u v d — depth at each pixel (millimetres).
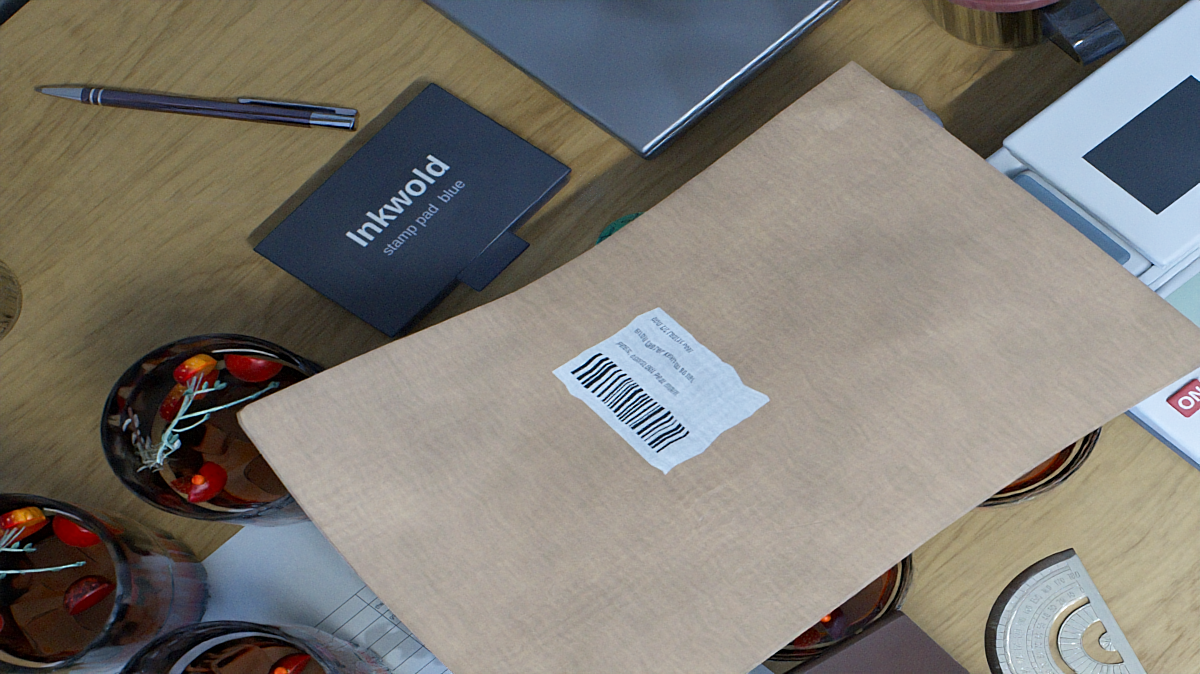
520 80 994
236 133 993
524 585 868
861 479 850
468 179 974
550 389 899
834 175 908
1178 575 985
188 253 991
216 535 985
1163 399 932
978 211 888
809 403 866
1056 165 923
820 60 995
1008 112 994
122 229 991
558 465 884
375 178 974
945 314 866
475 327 904
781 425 866
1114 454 988
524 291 918
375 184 974
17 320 989
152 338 989
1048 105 994
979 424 848
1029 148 923
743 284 902
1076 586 984
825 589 841
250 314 989
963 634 984
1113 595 985
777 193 913
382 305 972
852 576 840
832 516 848
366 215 973
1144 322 860
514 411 894
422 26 995
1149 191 923
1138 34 995
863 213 899
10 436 987
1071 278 869
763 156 919
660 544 862
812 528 849
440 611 864
